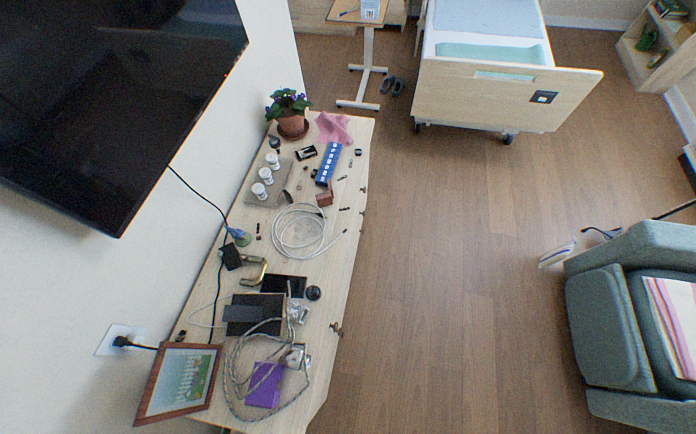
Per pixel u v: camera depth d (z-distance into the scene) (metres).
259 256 0.914
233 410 0.703
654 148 2.116
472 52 1.821
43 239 0.473
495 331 1.521
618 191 1.938
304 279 0.862
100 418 0.639
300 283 0.856
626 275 1.260
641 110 2.321
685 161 1.998
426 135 2.258
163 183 0.707
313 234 0.947
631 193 1.927
